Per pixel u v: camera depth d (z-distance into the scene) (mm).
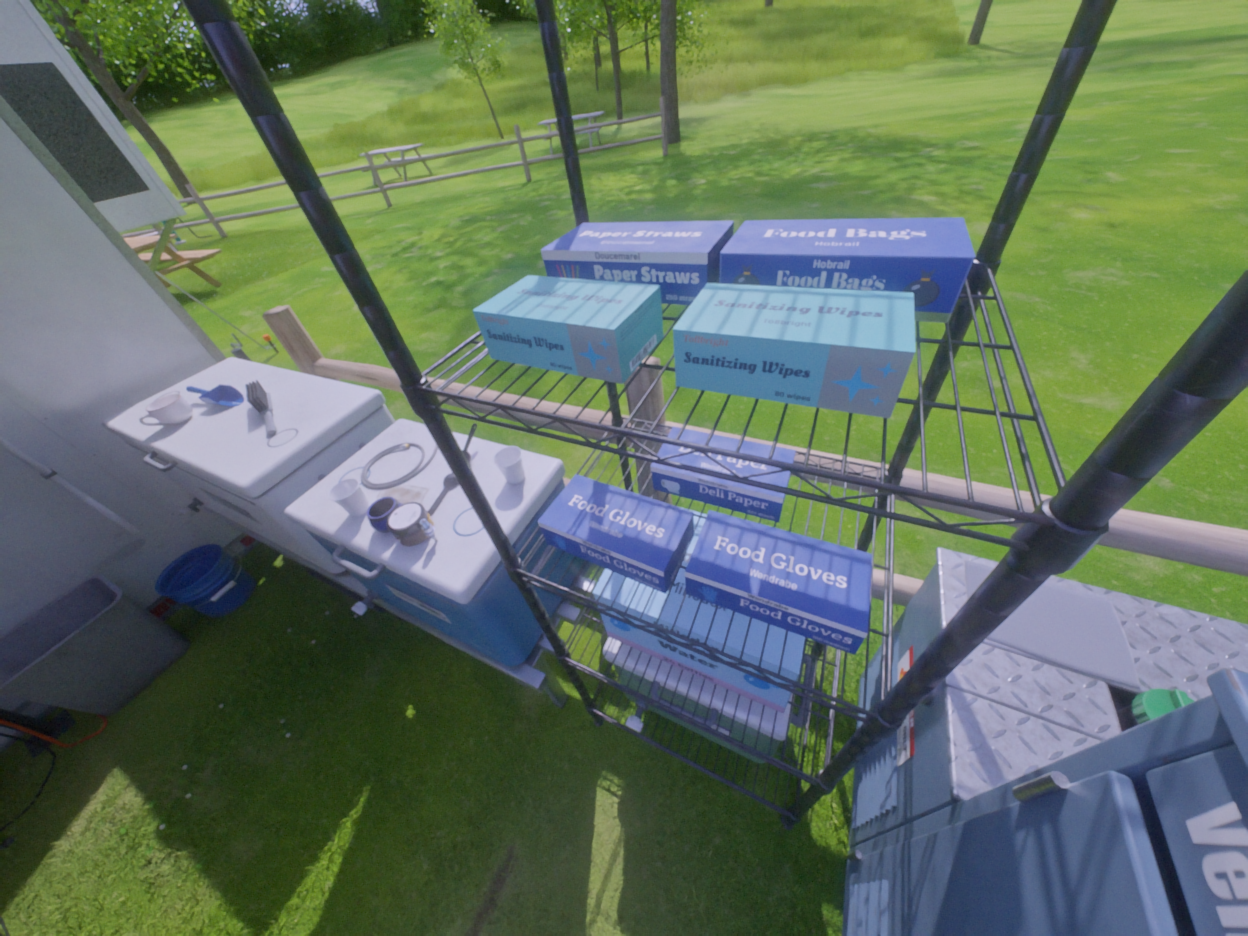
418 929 1058
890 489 285
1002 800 459
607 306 419
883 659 572
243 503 1254
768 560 603
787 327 341
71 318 1465
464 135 16748
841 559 589
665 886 1057
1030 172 448
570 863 1111
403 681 1522
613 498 730
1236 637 633
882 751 864
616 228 605
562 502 738
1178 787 281
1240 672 255
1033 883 365
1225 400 181
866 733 545
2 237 1315
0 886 1234
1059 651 648
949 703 620
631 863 1095
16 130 1297
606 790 1214
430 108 23590
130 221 1889
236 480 1118
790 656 723
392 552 916
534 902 1066
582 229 625
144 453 1498
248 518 1419
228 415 1388
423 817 1223
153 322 1642
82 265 1463
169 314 1677
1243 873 237
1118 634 655
